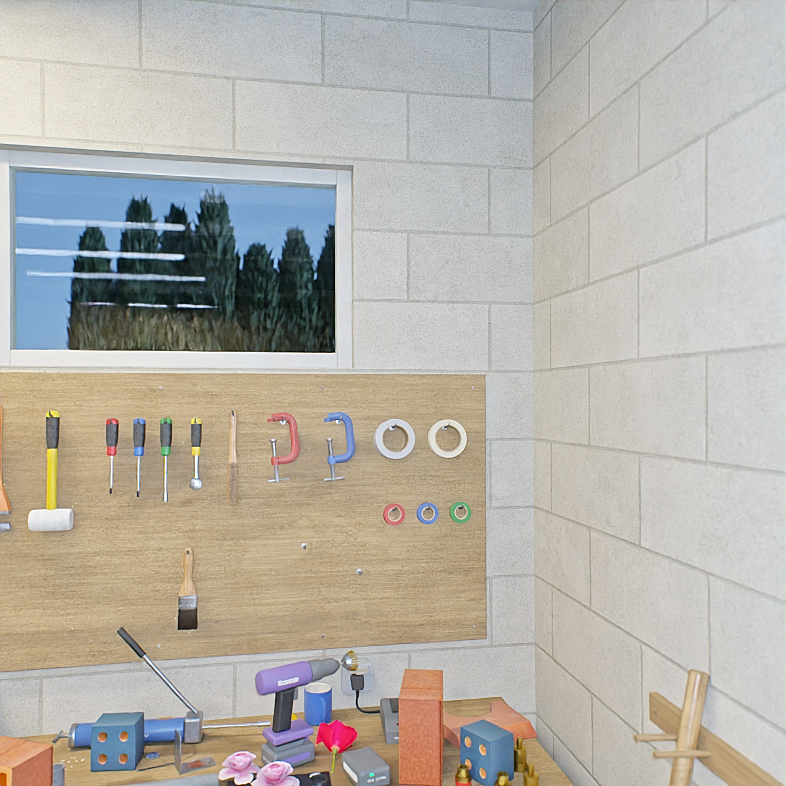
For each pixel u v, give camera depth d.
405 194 2.268
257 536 2.157
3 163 2.111
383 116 2.257
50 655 2.055
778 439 1.249
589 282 1.945
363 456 2.215
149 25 2.137
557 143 2.154
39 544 2.052
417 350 2.270
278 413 2.138
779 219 1.248
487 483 2.306
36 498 2.051
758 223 1.299
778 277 1.249
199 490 2.129
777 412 1.251
